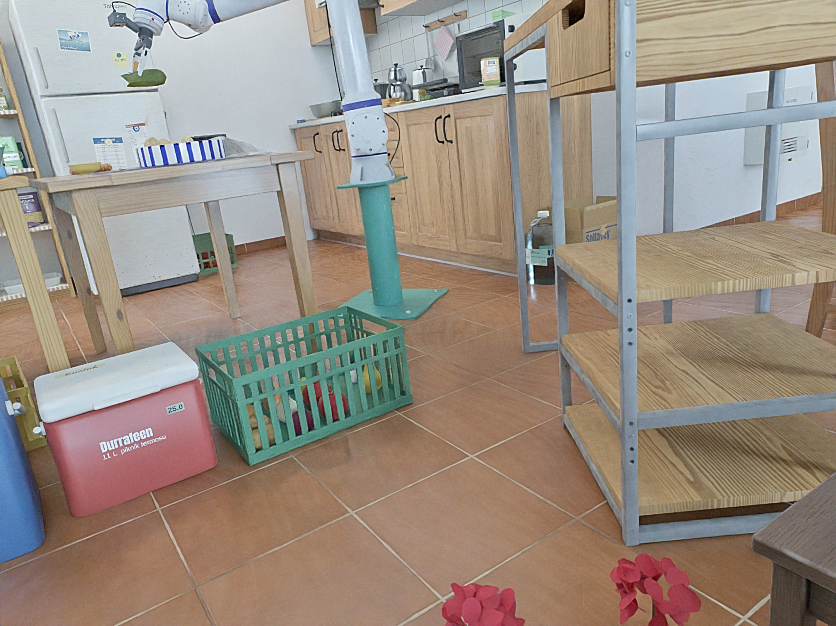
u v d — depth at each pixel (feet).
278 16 14.942
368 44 15.121
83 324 10.359
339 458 5.071
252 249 15.602
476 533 3.955
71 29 10.750
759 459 4.036
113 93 11.435
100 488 4.681
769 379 3.731
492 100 9.297
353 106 7.769
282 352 7.813
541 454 4.779
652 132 2.990
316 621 3.395
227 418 5.437
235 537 4.208
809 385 3.603
